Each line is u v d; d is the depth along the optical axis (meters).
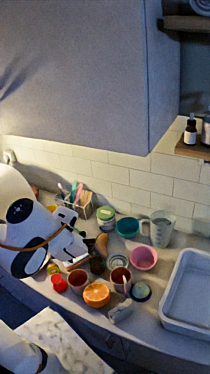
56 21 0.401
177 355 0.574
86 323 0.803
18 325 1.426
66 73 0.472
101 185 1.102
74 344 0.686
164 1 0.408
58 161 1.155
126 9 0.333
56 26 0.409
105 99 0.468
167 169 0.870
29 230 0.436
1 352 0.352
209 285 0.758
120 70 0.414
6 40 0.485
